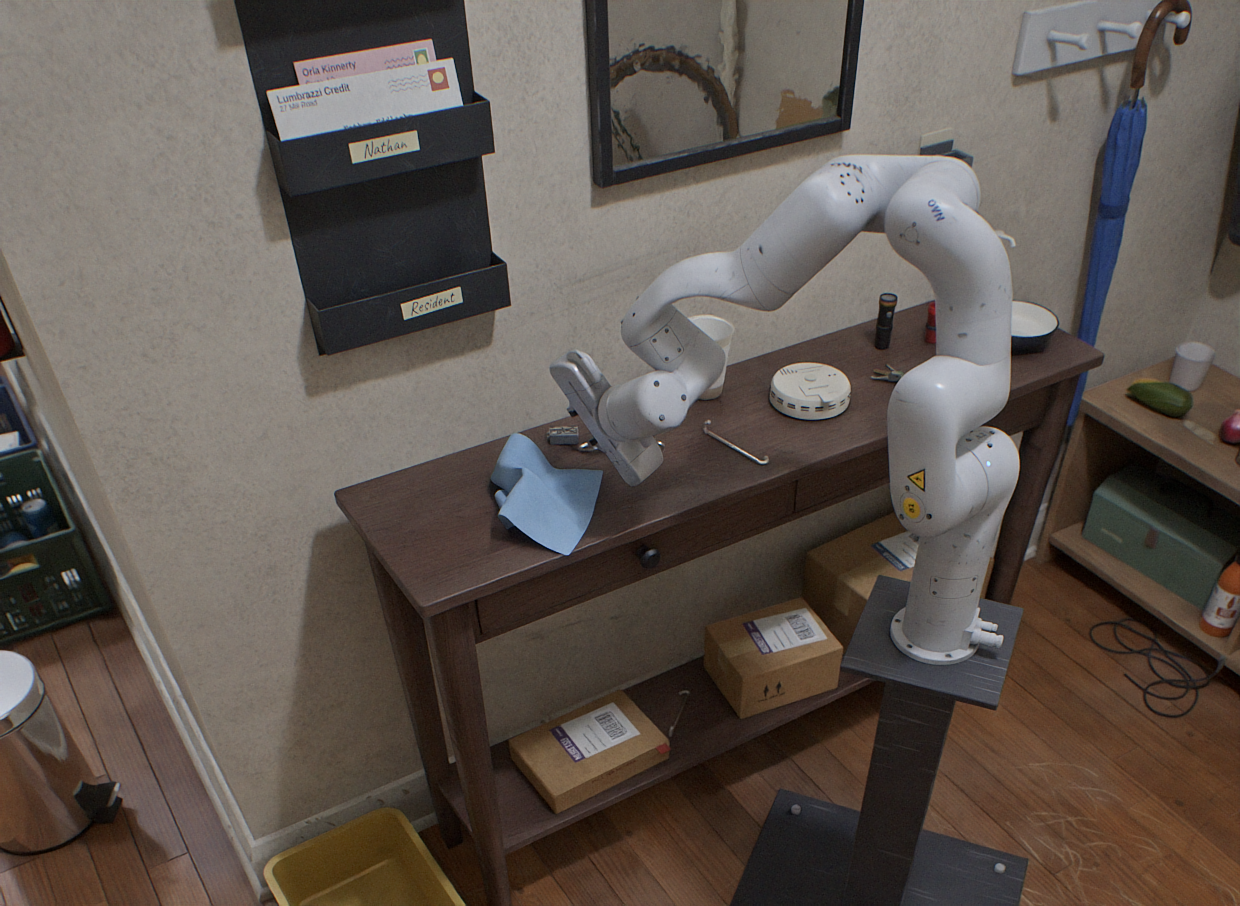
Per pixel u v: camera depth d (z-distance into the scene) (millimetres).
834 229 1255
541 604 1660
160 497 1582
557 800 2011
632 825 2284
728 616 2432
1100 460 2715
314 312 1507
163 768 2382
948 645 1551
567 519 1597
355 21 1343
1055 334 2012
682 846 2248
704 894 2169
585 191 1640
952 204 1177
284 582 1778
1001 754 2422
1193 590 2601
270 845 2103
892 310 1920
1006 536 2255
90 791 2254
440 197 1529
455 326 1662
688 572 2275
